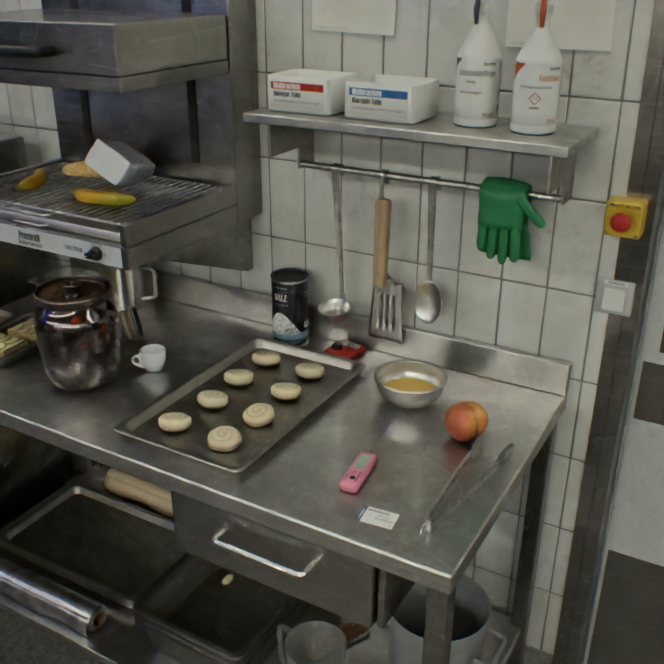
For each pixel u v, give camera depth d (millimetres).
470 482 1537
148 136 2064
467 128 1579
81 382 1816
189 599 2126
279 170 2035
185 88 1951
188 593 2133
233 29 1843
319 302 2123
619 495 2002
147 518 2462
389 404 1807
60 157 2406
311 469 1577
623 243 1670
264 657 1977
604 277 1722
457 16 1675
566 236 1731
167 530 2419
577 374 1834
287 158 2010
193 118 1967
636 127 1581
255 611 2087
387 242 1862
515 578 2133
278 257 2137
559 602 2090
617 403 1805
